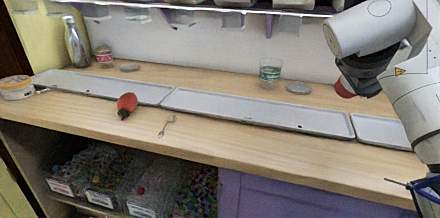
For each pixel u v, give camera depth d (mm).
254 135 651
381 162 566
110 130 660
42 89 874
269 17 783
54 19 996
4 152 1329
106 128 668
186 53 1071
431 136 274
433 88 277
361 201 530
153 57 1132
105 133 652
